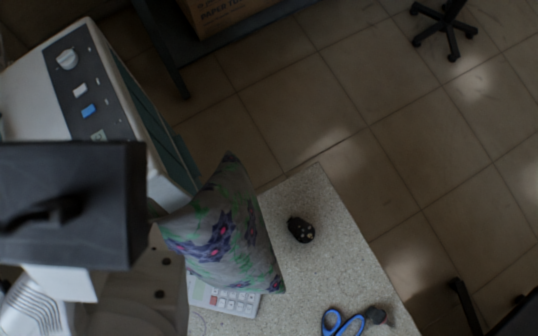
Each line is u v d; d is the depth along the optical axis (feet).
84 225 0.417
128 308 0.662
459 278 4.638
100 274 0.504
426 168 5.079
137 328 0.630
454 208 4.959
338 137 5.175
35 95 2.299
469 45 5.500
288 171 5.076
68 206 0.376
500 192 5.002
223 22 4.665
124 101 2.291
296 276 2.405
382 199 4.991
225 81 5.359
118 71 2.585
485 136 5.178
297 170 5.078
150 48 5.489
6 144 0.399
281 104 5.280
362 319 2.309
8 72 2.344
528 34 5.573
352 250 2.438
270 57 5.438
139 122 2.407
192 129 5.207
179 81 4.756
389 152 5.128
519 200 4.975
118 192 0.418
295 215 2.488
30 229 0.410
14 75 2.337
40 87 2.311
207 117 5.243
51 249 0.415
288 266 2.418
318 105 5.275
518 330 3.185
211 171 5.079
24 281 0.520
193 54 4.734
